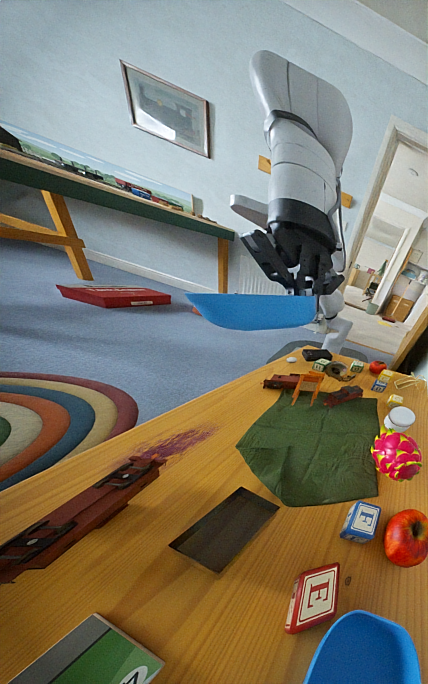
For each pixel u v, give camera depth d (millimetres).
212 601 174
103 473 223
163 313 1260
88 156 1226
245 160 1227
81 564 168
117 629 147
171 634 154
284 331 1651
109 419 610
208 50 996
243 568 196
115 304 1128
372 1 842
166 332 1098
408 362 1723
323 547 231
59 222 1102
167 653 147
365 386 584
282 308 171
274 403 401
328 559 223
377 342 2260
